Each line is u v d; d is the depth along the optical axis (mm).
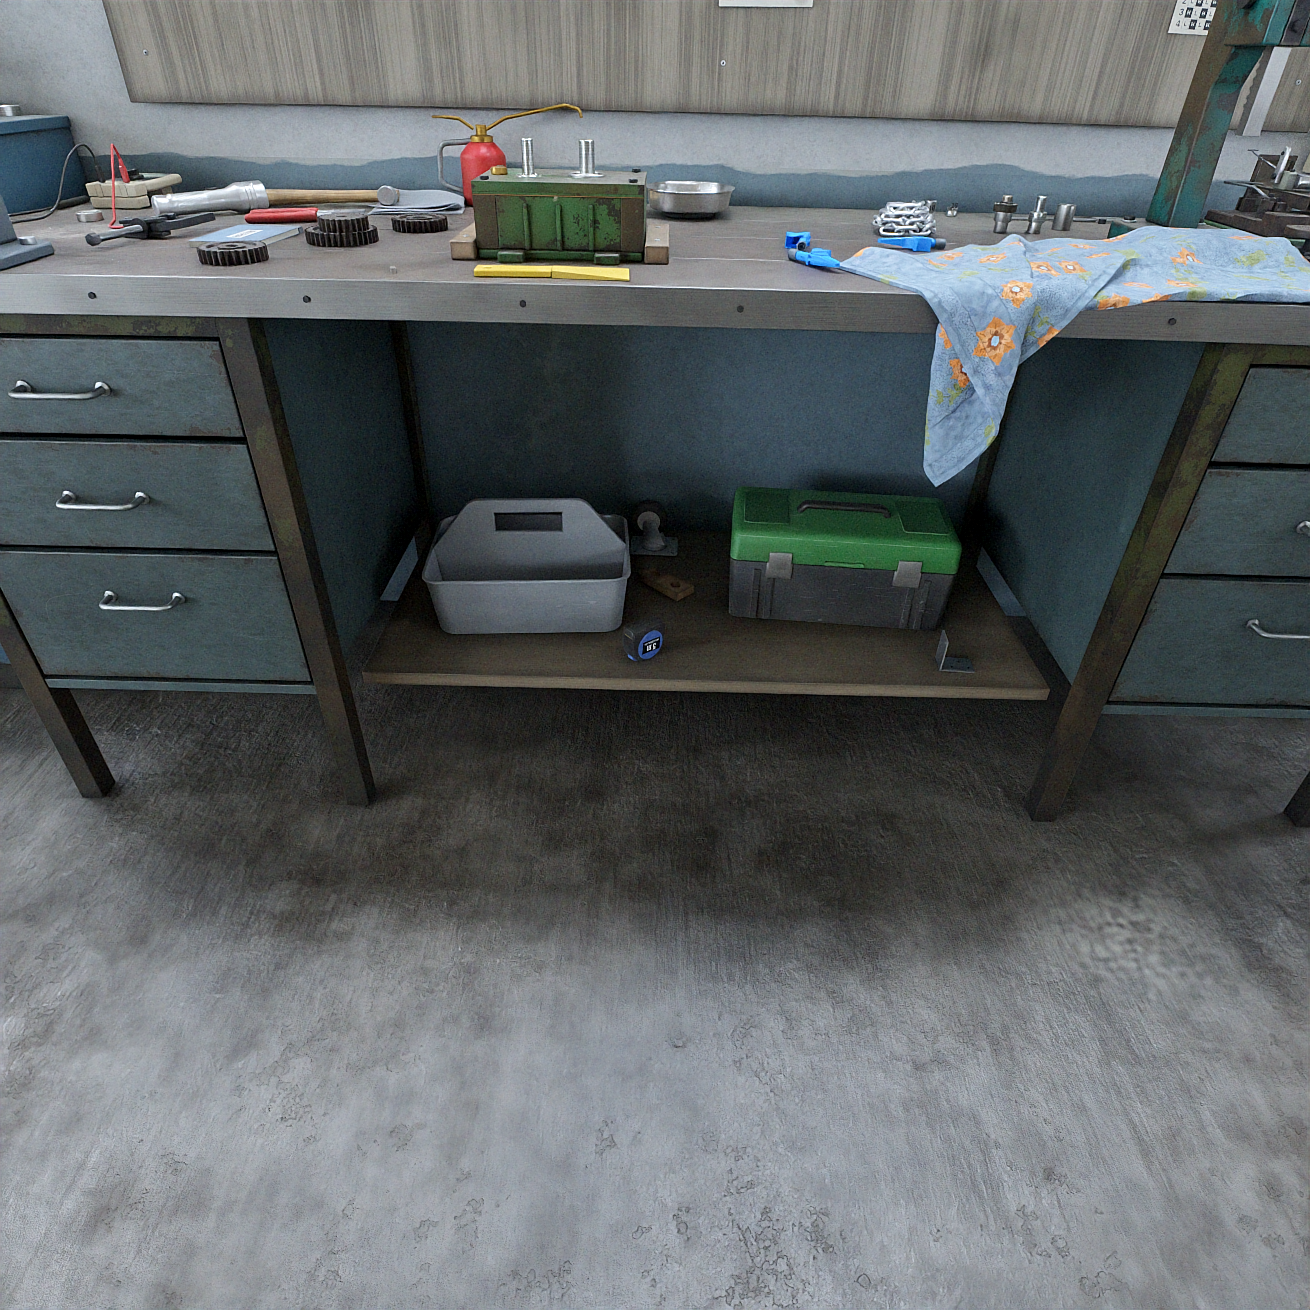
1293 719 1700
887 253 1024
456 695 1710
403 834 1403
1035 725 1669
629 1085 1066
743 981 1191
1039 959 1229
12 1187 952
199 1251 906
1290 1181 985
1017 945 1248
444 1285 887
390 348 1557
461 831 1411
